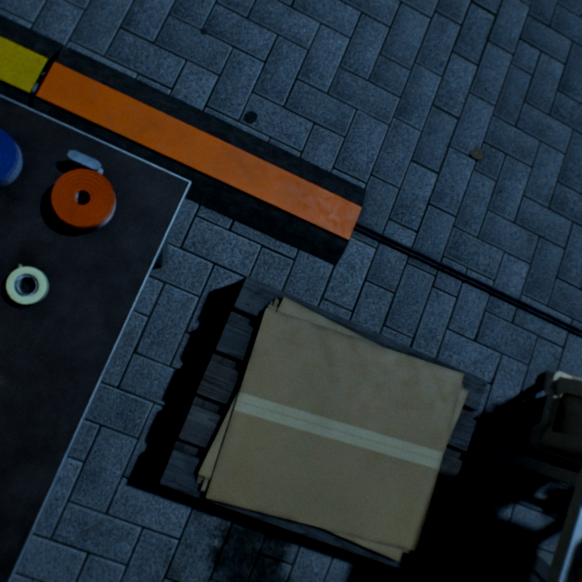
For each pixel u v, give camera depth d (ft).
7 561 2.591
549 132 6.554
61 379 2.724
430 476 5.228
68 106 5.173
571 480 4.555
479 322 6.107
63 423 2.706
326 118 5.928
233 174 5.465
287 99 5.868
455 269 6.066
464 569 5.797
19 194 2.761
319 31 6.012
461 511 5.851
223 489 4.794
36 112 2.821
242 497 4.824
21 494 2.633
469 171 6.256
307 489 4.957
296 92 5.880
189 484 4.806
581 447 5.404
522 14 6.634
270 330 5.020
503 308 6.193
